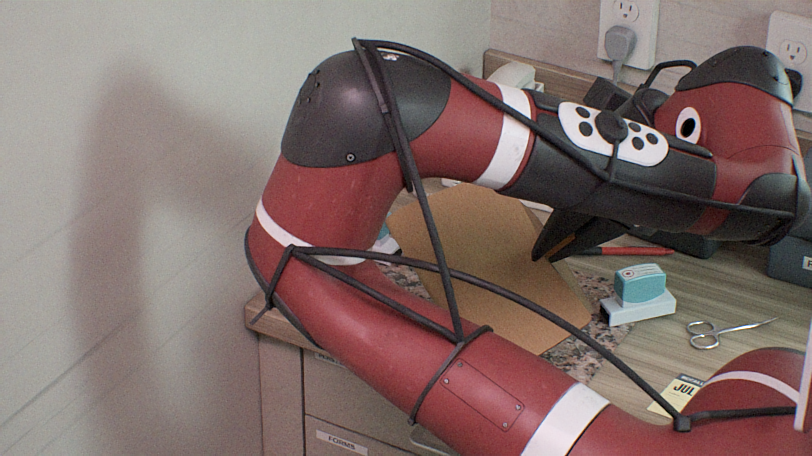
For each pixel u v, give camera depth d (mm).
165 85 1752
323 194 1472
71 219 1674
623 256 2101
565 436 1433
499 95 1499
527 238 1927
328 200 1474
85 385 1772
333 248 1477
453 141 1475
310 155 1462
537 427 1440
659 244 2120
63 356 1724
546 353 1934
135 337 1831
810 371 1390
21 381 1673
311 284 1500
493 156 1494
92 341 1762
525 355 1481
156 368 1885
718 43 2244
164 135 1775
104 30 1637
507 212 1932
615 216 1569
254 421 2116
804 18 2158
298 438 2110
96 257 1728
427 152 1473
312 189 1474
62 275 1686
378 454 2056
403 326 1489
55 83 1593
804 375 1395
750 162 1613
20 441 1698
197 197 1863
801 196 1628
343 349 1497
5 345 1635
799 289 2047
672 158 1556
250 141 1928
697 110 1702
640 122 1762
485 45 2406
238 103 1884
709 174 1570
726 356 1938
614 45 2262
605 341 1954
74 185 1663
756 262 2093
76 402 1766
